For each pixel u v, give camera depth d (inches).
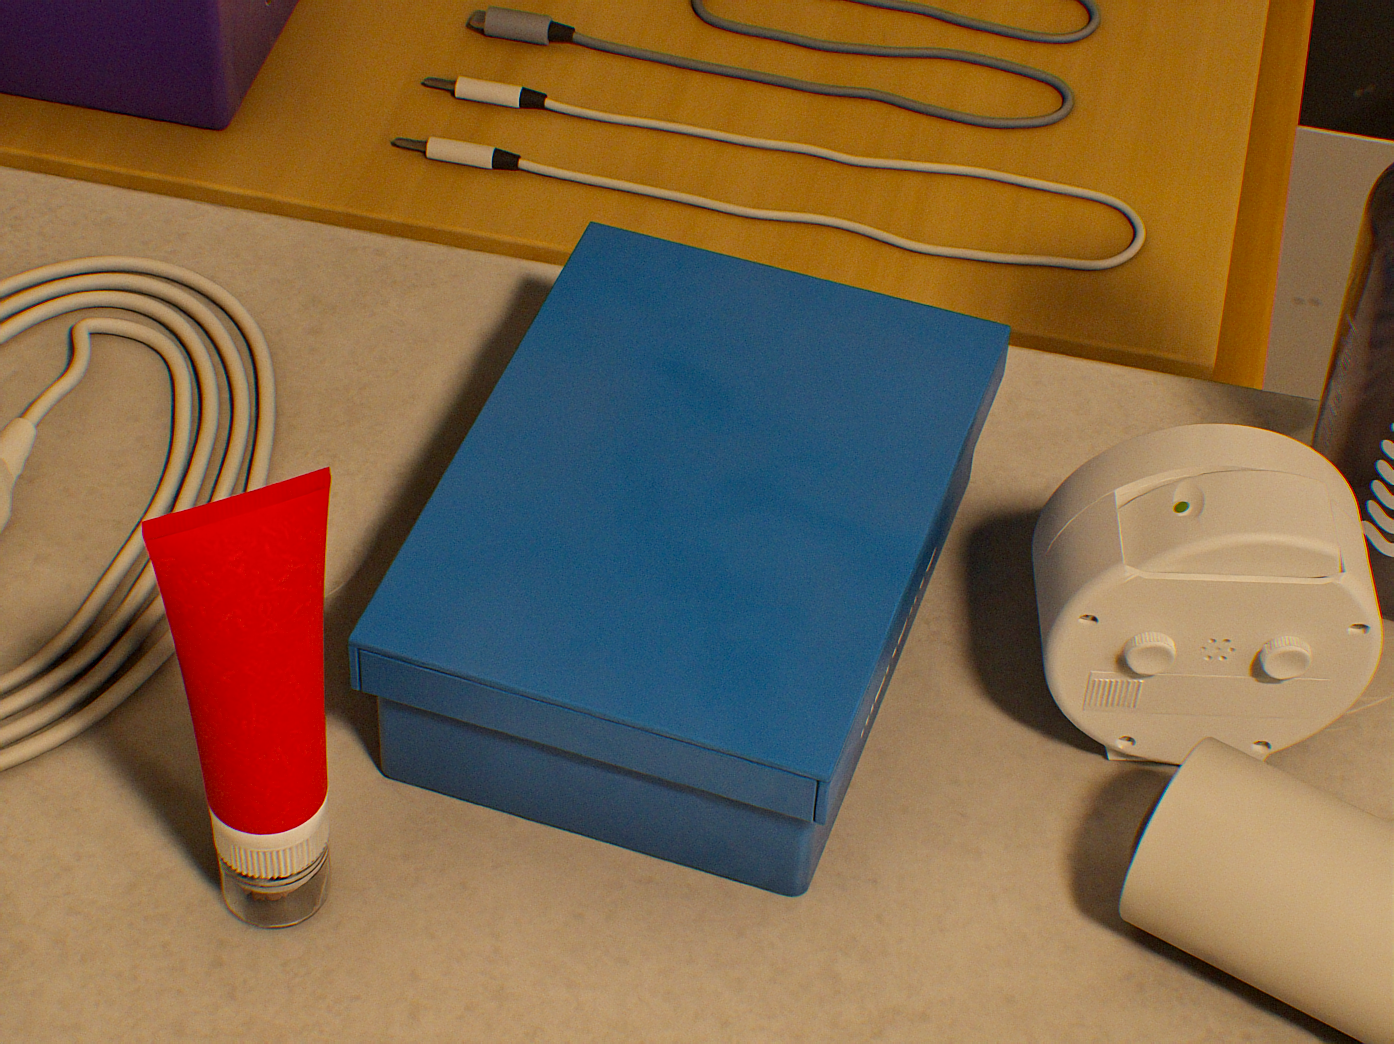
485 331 35.61
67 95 44.70
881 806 30.56
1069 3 47.82
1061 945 29.37
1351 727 31.56
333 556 32.83
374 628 29.00
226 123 44.47
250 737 26.96
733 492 30.54
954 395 31.72
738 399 31.55
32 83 44.69
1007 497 33.88
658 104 45.51
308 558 26.12
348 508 33.38
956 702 31.62
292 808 27.78
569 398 31.47
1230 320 43.44
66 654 31.65
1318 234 85.69
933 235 43.49
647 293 32.73
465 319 35.75
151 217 36.91
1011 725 31.41
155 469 33.72
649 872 29.83
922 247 43.07
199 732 27.15
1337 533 29.19
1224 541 28.61
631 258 33.15
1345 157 83.43
